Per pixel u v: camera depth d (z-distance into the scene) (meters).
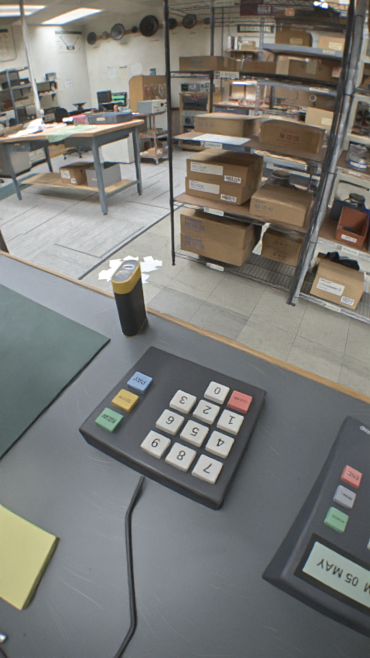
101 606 0.186
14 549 0.206
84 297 0.457
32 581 0.189
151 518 0.241
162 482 0.251
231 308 1.821
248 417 0.285
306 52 1.940
